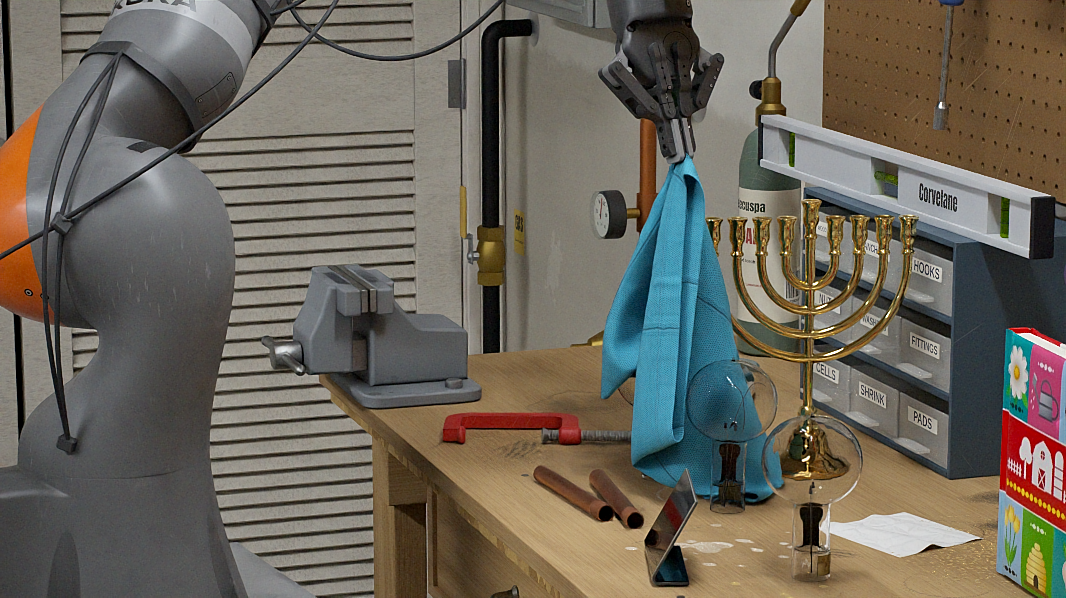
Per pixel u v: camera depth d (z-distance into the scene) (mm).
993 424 2589
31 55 4142
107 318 2390
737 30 3467
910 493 2540
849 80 3101
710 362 2503
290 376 4379
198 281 2388
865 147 2755
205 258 2390
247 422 4362
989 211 2534
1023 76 2717
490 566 2644
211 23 2517
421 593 3044
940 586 2260
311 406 4401
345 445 4420
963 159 2850
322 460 4417
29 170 2402
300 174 4321
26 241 2349
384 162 4371
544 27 4182
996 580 2276
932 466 2617
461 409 2863
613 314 2528
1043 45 2675
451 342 2920
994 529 2423
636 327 2553
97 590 2407
